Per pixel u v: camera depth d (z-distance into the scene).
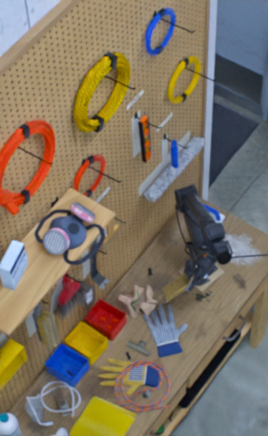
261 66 5.794
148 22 3.463
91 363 4.200
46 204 3.499
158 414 4.086
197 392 4.799
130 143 3.837
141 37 3.476
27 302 3.315
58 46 3.044
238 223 4.586
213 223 4.028
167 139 4.082
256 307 4.861
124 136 3.760
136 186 4.094
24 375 4.087
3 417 3.843
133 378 4.161
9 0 2.758
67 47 3.091
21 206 3.352
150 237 4.519
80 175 3.555
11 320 3.280
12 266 3.252
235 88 6.083
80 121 3.314
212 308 4.348
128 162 3.909
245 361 5.153
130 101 3.655
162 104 3.907
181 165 4.188
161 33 3.591
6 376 3.813
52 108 3.202
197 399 5.045
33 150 3.233
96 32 3.201
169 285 4.096
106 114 3.453
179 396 4.272
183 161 4.203
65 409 4.093
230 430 4.947
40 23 2.920
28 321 3.856
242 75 5.954
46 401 4.130
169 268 4.465
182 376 4.176
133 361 4.220
